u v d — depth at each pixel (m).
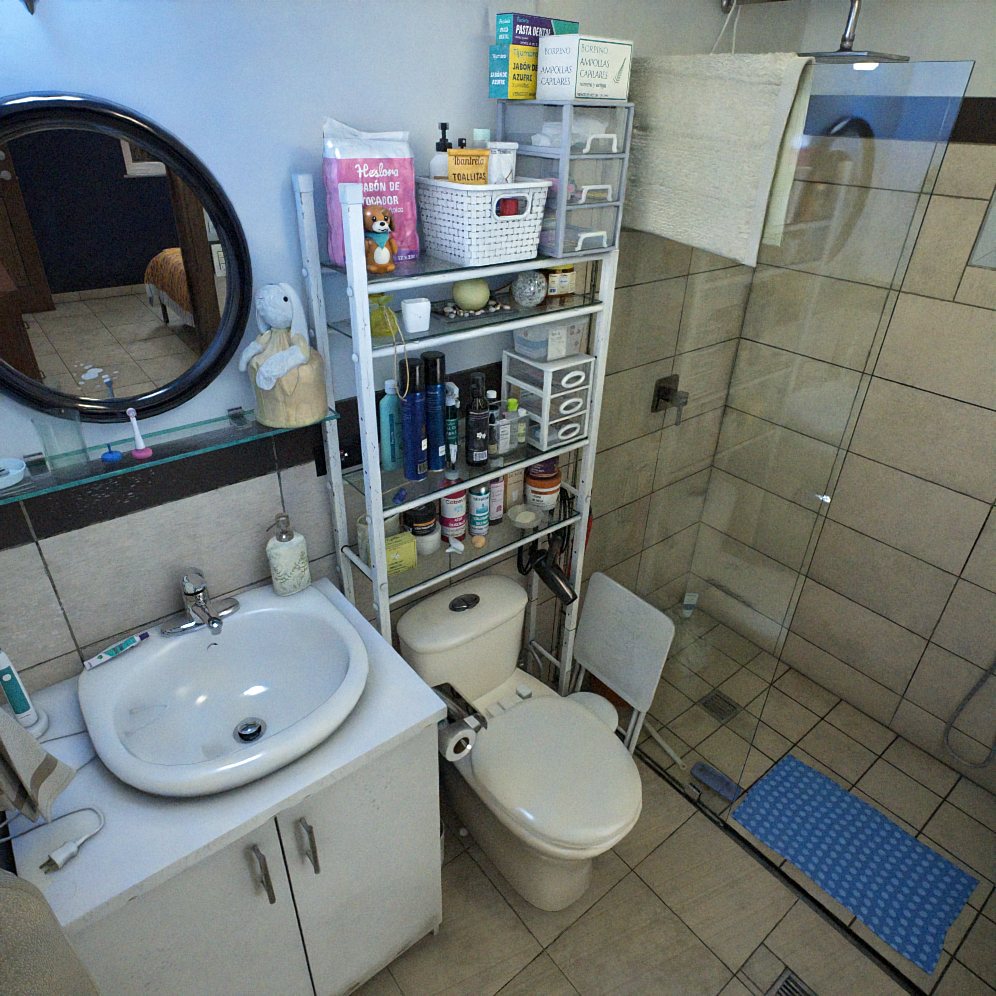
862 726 2.320
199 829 1.034
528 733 1.704
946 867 1.886
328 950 1.380
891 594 2.162
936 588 2.045
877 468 2.076
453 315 1.328
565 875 1.674
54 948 0.516
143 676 1.262
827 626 2.380
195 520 1.325
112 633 1.314
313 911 1.290
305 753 1.148
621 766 1.630
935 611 2.068
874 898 1.809
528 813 1.518
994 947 1.712
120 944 1.011
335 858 1.264
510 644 1.842
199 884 1.064
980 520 1.894
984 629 1.973
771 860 1.893
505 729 1.716
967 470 1.882
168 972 1.103
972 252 1.732
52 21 0.906
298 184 1.147
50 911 0.550
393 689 1.291
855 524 2.186
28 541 1.149
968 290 1.753
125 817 1.048
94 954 0.987
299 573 1.433
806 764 2.186
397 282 1.158
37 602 1.200
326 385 1.339
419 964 1.641
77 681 1.228
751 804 2.042
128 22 0.957
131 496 1.227
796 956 1.679
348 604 1.504
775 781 2.120
